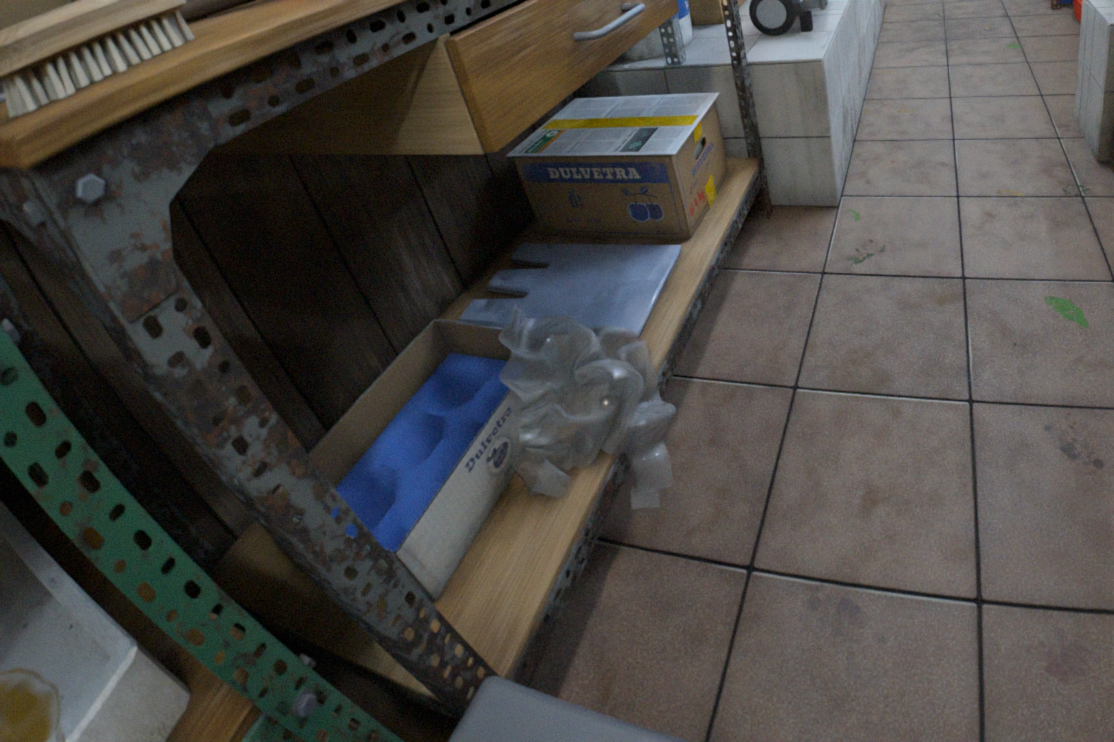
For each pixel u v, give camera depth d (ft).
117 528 0.775
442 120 1.761
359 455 2.391
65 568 1.128
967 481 2.669
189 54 0.968
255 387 1.078
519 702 0.844
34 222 0.751
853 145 5.828
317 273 2.664
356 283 2.889
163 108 0.937
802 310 3.851
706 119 4.145
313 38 1.254
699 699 1.994
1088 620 2.070
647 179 3.666
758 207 4.965
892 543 2.458
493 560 2.058
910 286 3.927
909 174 5.199
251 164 2.377
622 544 2.582
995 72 7.014
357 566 1.252
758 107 4.631
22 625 0.900
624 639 2.206
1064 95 6.230
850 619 2.203
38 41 0.793
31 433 0.666
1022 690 1.899
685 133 3.765
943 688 1.945
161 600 0.817
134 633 1.019
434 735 1.880
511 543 2.117
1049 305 3.603
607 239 3.938
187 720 0.869
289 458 1.131
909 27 8.981
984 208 4.606
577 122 4.147
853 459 2.851
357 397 2.823
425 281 3.317
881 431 2.974
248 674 0.993
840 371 3.362
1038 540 2.378
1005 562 2.319
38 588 1.002
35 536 1.192
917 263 4.125
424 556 1.893
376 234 3.009
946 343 3.447
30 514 1.257
